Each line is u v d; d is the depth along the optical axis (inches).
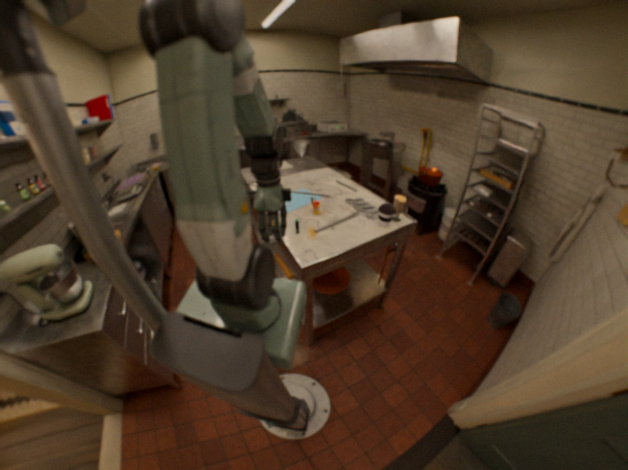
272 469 27.47
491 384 29.46
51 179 4.62
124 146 87.91
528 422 15.10
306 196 57.73
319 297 59.78
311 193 58.07
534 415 15.13
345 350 56.20
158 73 5.81
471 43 40.95
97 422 25.81
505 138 60.23
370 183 136.65
